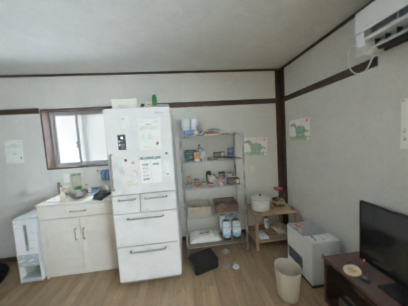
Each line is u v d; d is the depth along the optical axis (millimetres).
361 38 1150
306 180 2067
